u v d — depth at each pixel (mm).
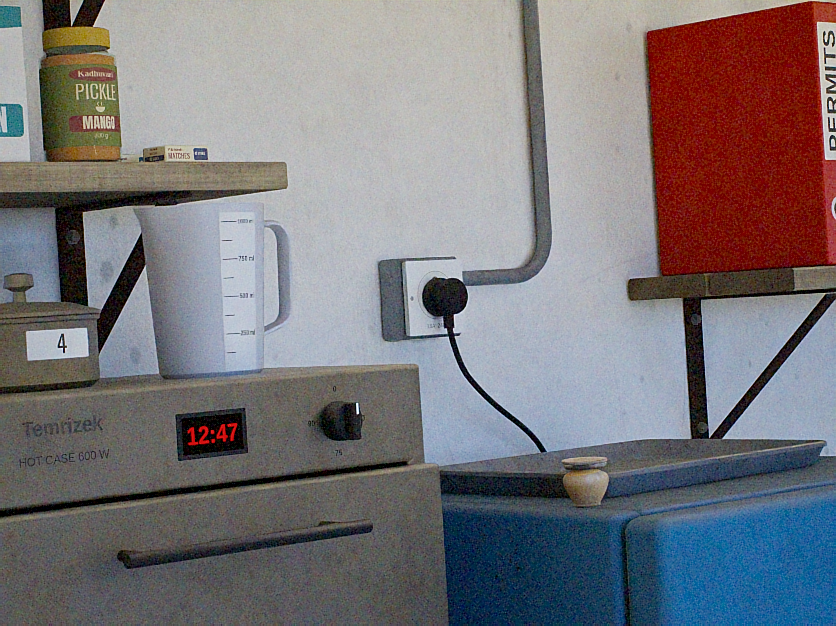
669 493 1977
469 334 2473
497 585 1934
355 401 1813
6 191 1832
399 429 1844
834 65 2509
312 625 1760
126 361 2159
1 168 1827
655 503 1892
